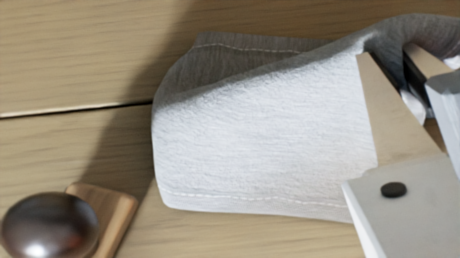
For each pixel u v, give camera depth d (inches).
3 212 17.92
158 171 17.60
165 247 17.59
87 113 18.54
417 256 9.83
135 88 18.69
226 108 16.60
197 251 17.55
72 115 18.53
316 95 16.12
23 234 14.76
